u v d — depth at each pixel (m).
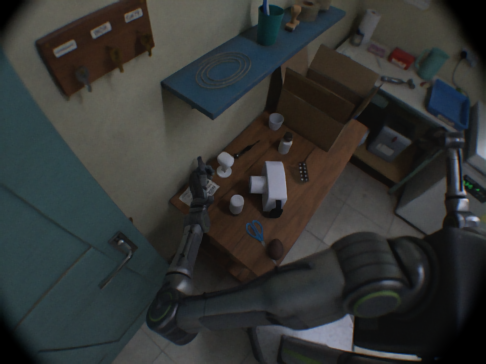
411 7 1.454
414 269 0.316
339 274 0.338
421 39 1.553
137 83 0.537
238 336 1.394
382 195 1.969
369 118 2.201
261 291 0.408
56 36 0.328
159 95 0.617
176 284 0.582
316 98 0.999
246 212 0.980
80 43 0.366
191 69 0.619
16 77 0.247
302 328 0.375
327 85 1.198
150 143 0.700
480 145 1.181
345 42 1.711
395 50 1.580
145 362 1.283
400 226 1.829
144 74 0.537
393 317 0.342
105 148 0.571
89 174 0.436
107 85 0.476
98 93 0.470
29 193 0.343
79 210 0.461
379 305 0.313
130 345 1.323
